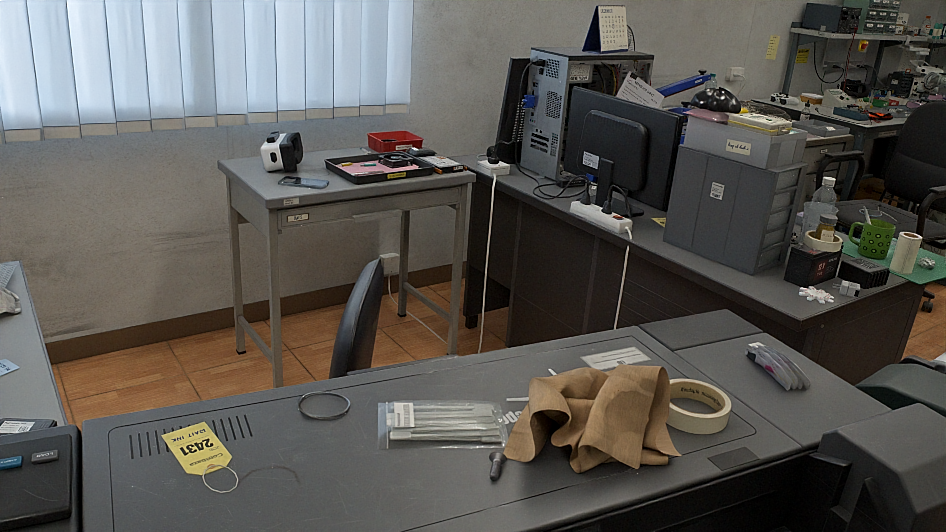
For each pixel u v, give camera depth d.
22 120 2.298
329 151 2.807
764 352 1.056
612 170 2.295
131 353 2.804
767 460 0.860
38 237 2.514
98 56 2.355
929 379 1.096
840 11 4.227
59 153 2.458
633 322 2.331
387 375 0.973
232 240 2.672
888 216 3.580
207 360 2.799
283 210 2.311
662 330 1.147
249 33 2.613
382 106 2.991
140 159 2.617
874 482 0.819
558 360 1.040
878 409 0.971
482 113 3.387
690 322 1.179
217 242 2.894
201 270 2.898
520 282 2.787
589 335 1.116
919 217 3.293
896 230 3.421
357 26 2.811
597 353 1.066
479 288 3.135
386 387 0.947
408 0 2.894
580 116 2.410
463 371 0.996
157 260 2.783
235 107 2.668
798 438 0.899
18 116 2.289
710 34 4.058
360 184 2.438
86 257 2.630
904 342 2.172
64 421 1.166
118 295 2.745
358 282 1.367
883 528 0.798
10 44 2.206
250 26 2.605
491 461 0.815
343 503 0.743
